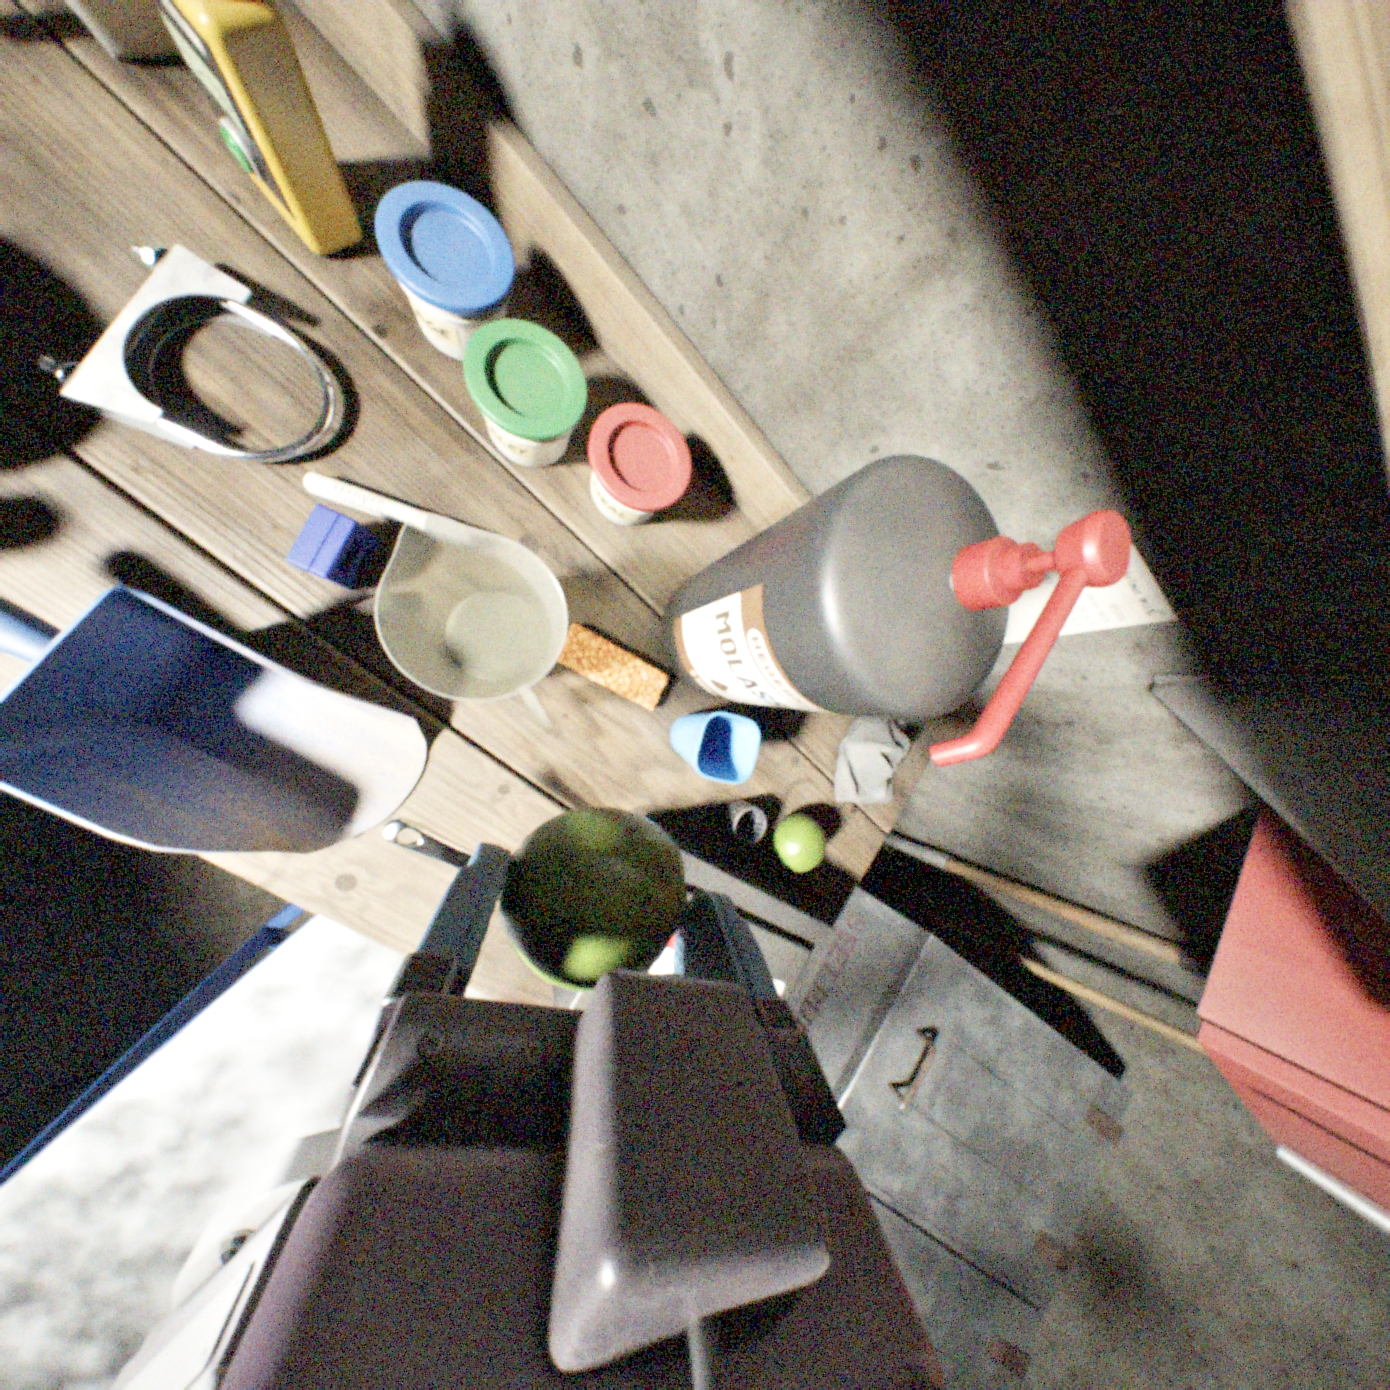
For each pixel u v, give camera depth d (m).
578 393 0.329
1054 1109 0.753
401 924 0.351
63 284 0.261
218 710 0.299
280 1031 0.367
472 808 0.372
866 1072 0.707
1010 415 0.260
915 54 0.172
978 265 0.215
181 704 0.290
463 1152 0.055
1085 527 0.145
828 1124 0.078
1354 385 0.167
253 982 0.359
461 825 0.368
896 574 0.191
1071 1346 0.685
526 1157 0.057
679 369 0.368
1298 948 0.291
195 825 0.254
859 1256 0.060
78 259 0.263
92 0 0.232
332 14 0.291
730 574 0.289
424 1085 0.060
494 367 0.310
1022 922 1.179
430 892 0.359
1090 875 0.688
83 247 0.264
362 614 0.322
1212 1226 0.669
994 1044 0.754
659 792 0.443
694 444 0.434
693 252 0.300
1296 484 0.202
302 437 0.306
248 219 0.300
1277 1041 0.272
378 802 0.341
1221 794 0.384
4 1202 0.295
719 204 0.266
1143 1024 0.772
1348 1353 0.520
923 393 0.281
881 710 0.213
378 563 0.340
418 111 0.316
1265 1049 0.277
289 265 0.310
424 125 0.323
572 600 0.403
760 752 0.493
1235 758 0.266
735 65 0.209
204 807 0.267
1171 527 0.251
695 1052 0.061
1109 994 0.957
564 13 0.232
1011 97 0.166
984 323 0.232
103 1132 0.319
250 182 0.298
